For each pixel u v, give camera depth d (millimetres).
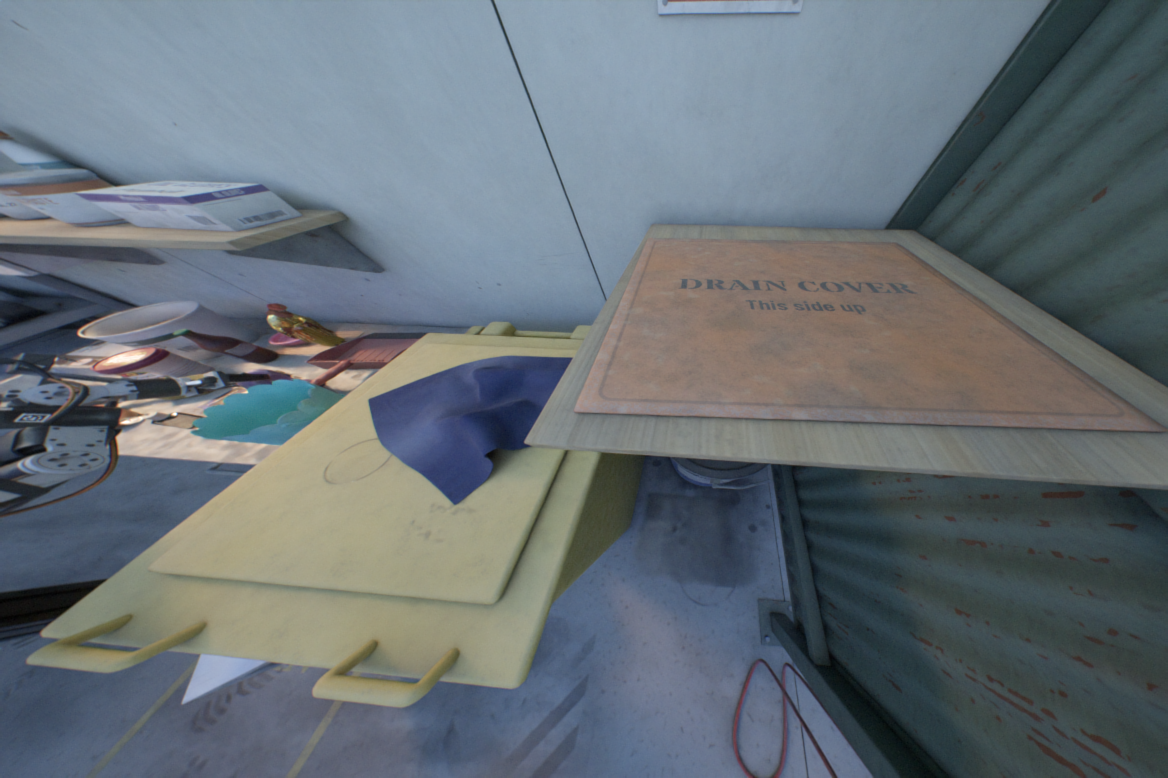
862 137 393
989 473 166
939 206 453
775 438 182
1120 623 237
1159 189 239
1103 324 257
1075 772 257
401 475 412
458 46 339
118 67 378
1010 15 291
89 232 455
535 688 823
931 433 185
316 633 299
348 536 353
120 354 681
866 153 410
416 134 427
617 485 729
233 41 348
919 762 400
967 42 309
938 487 419
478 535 354
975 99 350
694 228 501
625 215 525
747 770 720
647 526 1142
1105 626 247
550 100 379
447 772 719
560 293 741
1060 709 266
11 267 616
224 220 448
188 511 1181
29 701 802
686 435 183
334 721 778
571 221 544
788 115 376
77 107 425
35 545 1088
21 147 461
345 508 377
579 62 344
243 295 849
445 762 730
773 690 822
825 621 701
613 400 200
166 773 717
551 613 946
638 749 746
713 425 189
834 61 329
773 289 324
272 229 472
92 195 426
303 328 777
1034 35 296
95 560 1052
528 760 732
